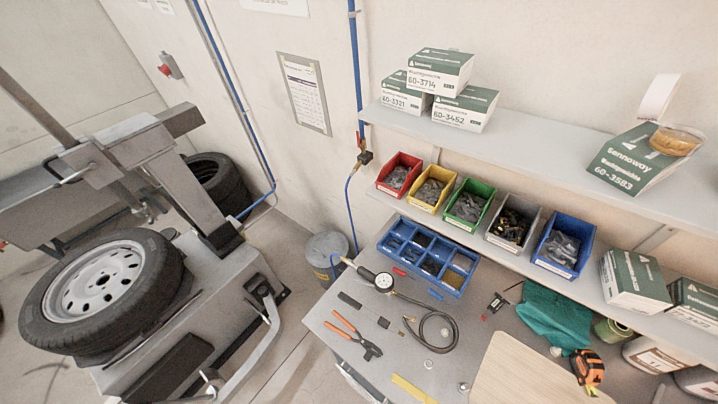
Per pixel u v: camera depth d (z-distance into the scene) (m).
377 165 1.230
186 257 1.524
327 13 0.887
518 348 0.901
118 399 1.503
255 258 1.628
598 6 0.510
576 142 0.595
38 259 2.428
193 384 1.649
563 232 0.801
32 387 1.725
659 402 0.776
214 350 1.610
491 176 0.892
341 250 1.776
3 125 1.964
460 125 0.656
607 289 0.668
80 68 2.148
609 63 0.549
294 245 2.341
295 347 1.783
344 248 1.790
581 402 0.795
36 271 2.339
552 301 0.996
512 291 1.037
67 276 1.276
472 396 0.822
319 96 1.171
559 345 0.896
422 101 0.683
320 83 1.116
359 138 1.109
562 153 0.573
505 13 0.602
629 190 0.479
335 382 1.631
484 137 0.631
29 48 1.914
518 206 0.842
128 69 2.378
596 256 0.749
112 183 1.122
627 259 0.663
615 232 0.756
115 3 1.918
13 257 2.293
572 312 0.966
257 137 1.858
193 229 1.810
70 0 1.970
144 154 1.123
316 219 2.152
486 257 1.137
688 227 0.440
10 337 1.957
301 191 1.979
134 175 2.336
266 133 1.732
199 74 1.797
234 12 1.175
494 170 0.870
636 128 0.501
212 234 1.546
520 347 0.903
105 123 2.406
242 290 1.653
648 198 0.475
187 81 2.004
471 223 0.838
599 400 0.795
